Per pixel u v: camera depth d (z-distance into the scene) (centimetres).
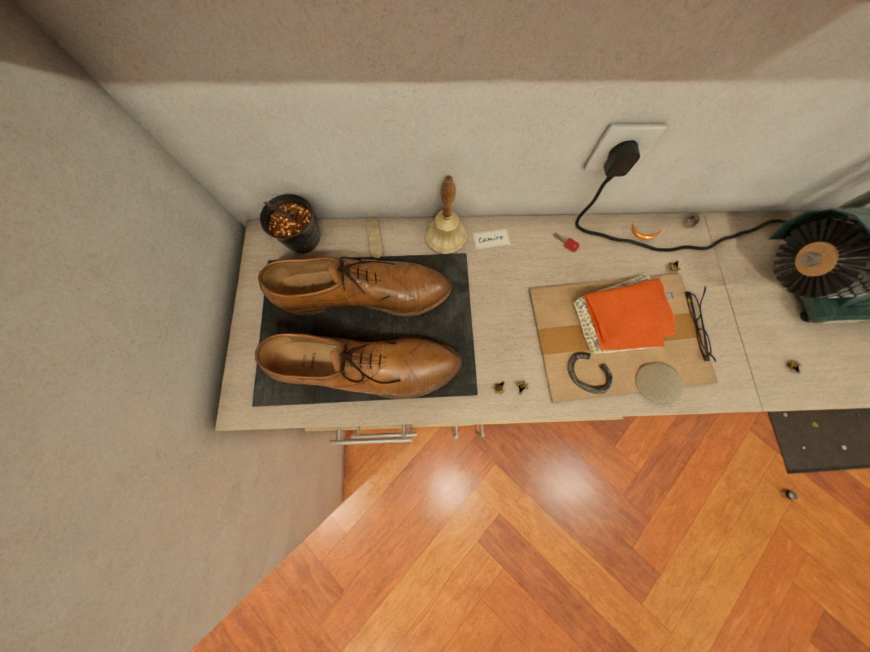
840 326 59.2
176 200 47.9
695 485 132.2
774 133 47.1
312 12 31.2
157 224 44.4
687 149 49.5
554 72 37.5
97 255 36.3
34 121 30.8
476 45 34.5
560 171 53.2
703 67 37.5
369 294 52.7
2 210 28.3
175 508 46.2
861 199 55.8
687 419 139.5
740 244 63.6
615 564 123.8
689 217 63.6
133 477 39.9
